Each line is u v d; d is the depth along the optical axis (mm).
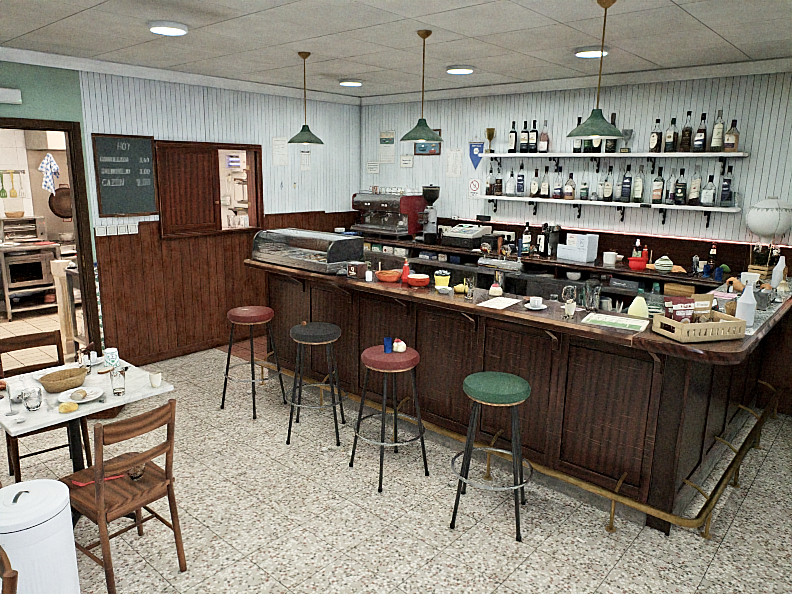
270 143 5961
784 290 3762
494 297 3453
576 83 5071
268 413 4305
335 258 4122
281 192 6161
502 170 5719
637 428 2954
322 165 6529
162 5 2969
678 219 4717
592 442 3131
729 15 2993
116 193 4869
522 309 3168
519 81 5355
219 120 5489
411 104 6332
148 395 2750
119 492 2435
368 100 6689
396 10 2995
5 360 5363
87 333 4931
